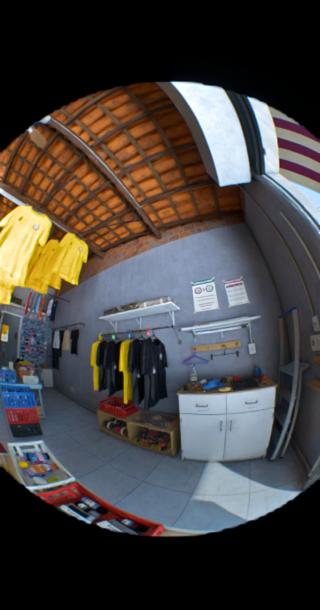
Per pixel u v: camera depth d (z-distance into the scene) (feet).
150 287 6.754
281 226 2.540
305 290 2.239
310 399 1.705
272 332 3.959
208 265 5.726
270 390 2.472
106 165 3.022
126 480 1.594
